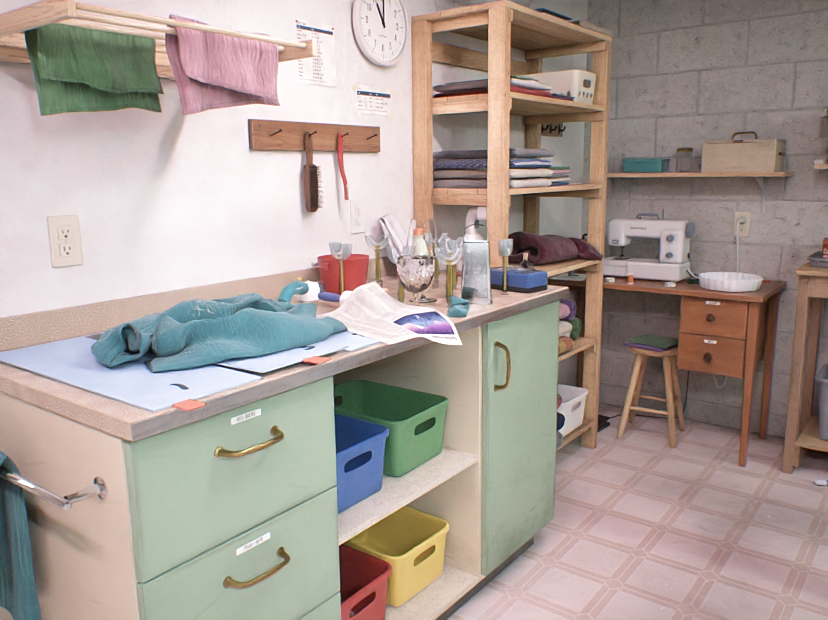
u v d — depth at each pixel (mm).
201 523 1234
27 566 1300
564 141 3579
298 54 1636
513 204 3237
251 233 2057
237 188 2001
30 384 1282
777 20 3140
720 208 3401
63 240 1621
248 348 1404
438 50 2640
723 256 3426
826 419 2949
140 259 1785
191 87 1492
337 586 1541
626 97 3588
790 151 3185
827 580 2221
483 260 1957
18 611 1327
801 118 3140
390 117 2490
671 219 3547
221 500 1264
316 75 2192
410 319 1687
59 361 1412
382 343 1550
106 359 1343
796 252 3232
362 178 2411
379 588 1808
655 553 2390
